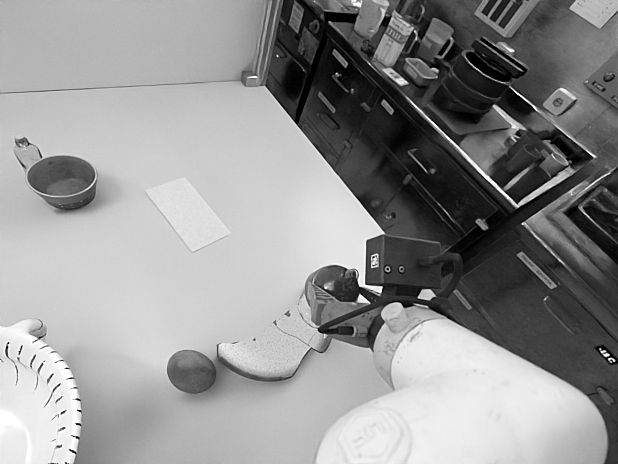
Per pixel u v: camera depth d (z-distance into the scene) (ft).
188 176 2.592
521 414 0.499
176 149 2.712
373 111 4.849
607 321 3.157
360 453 0.491
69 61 2.542
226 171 2.755
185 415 1.696
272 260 2.404
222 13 2.899
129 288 1.963
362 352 2.222
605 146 4.285
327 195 2.993
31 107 2.476
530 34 4.517
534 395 0.512
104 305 1.866
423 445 0.485
